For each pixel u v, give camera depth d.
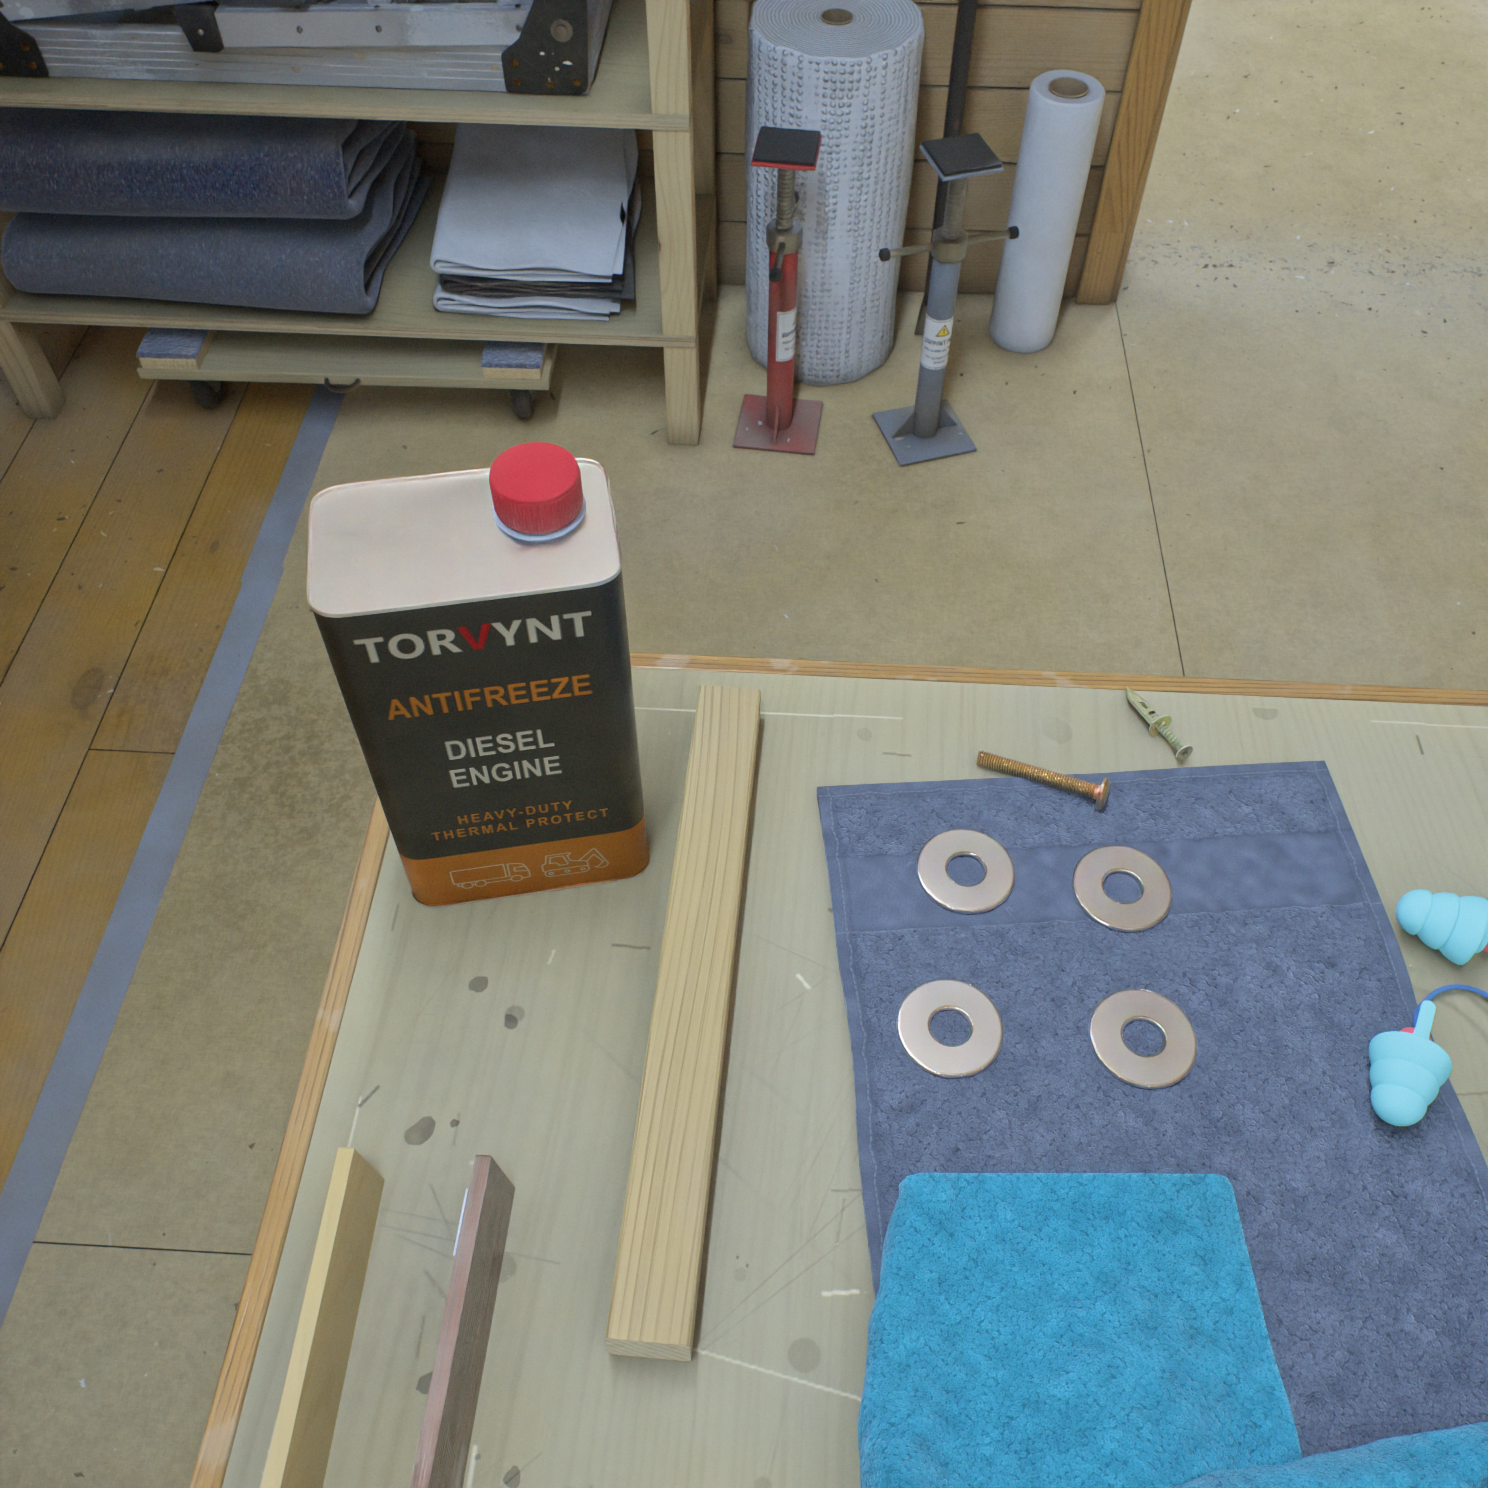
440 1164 0.544
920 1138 0.547
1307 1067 0.567
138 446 2.009
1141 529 1.917
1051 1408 0.467
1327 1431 0.483
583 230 1.863
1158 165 2.500
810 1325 0.508
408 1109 0.558
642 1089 0.541
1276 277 2.289
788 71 1.742
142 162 1.731
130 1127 1.378
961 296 2.250
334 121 1.760
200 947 1.504
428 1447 0.453
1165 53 1.915
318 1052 0.573
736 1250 0.524
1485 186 2.465
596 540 0.489
